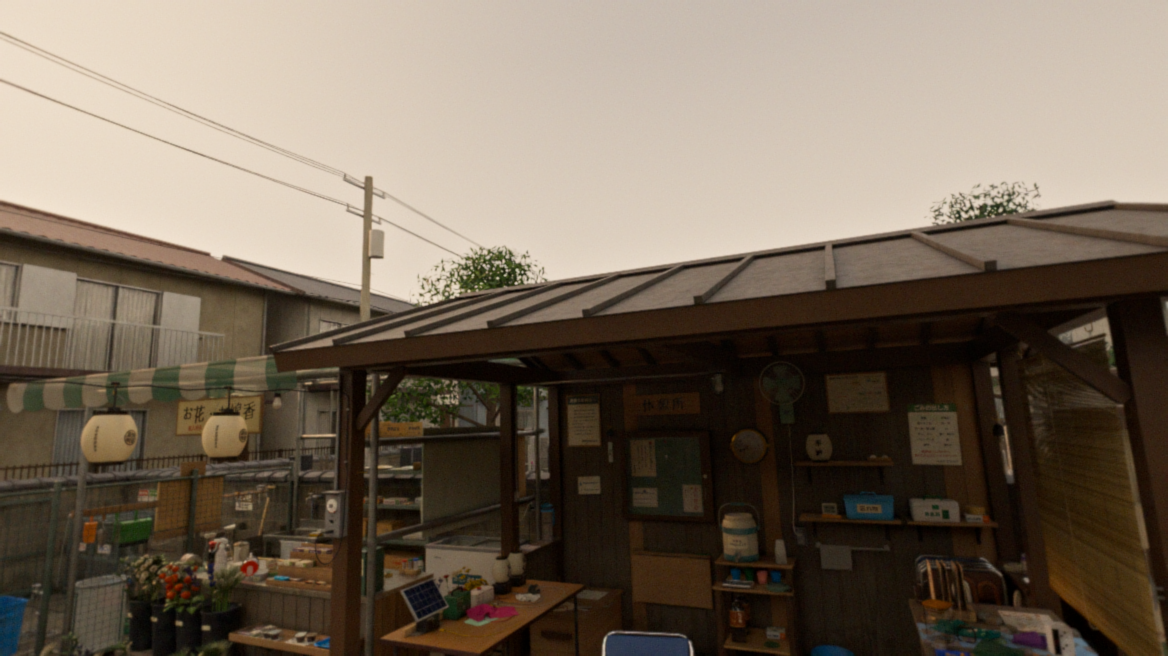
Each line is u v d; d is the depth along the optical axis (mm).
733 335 2309
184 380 3516
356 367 3101
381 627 3554
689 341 2440
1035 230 2476
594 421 5129
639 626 4742
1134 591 2035
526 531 5427
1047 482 2839
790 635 3902
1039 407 2840
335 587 2962
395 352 2591
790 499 4404
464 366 4027
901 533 4081
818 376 4438
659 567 4673
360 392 3143
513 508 4424
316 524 6348
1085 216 2688
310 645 3429
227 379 3345
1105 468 2166
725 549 4329
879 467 4187
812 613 4242
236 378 3320
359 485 3075
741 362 4649
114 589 6450
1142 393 1775
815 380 4443
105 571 7118
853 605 4142
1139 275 1564
